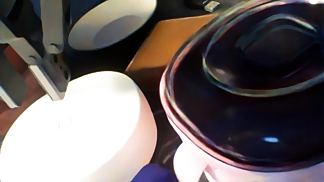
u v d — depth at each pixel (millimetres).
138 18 485
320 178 176
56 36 248
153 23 479
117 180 290
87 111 327
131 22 484
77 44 470
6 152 333
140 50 412
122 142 289
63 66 290
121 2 507
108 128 303
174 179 222
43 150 312
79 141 304
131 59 440
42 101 368
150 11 462
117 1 509
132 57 442
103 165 281
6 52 368
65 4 240
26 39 253
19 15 252
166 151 322
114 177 287
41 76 277
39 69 272
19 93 306
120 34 473
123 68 433
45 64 274
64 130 320
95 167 281
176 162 222
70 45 462
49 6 232
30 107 370
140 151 298
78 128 315
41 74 276
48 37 249
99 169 281
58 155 302
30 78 368
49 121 337
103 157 285
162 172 220
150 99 377
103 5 512
